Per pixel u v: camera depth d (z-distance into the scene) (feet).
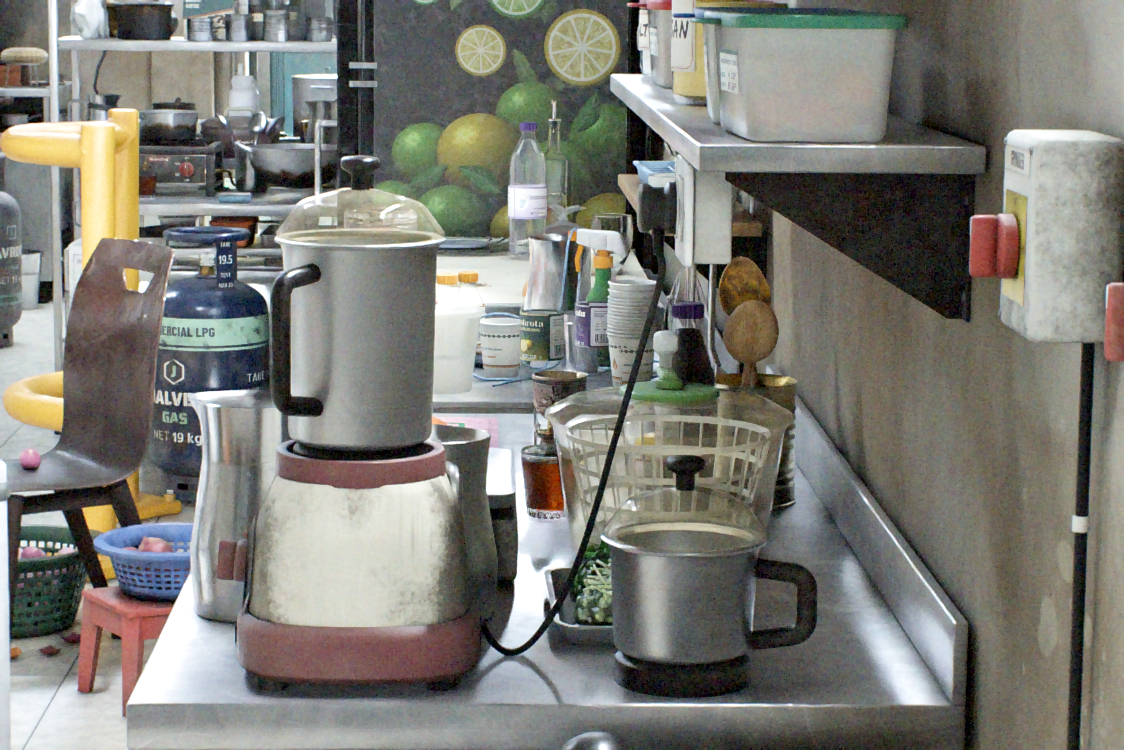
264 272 26.386
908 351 8.590
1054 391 6.420
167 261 18.424
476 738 7.412
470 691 7.525
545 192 18.302
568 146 19.718
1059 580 6.354
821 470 10.264
